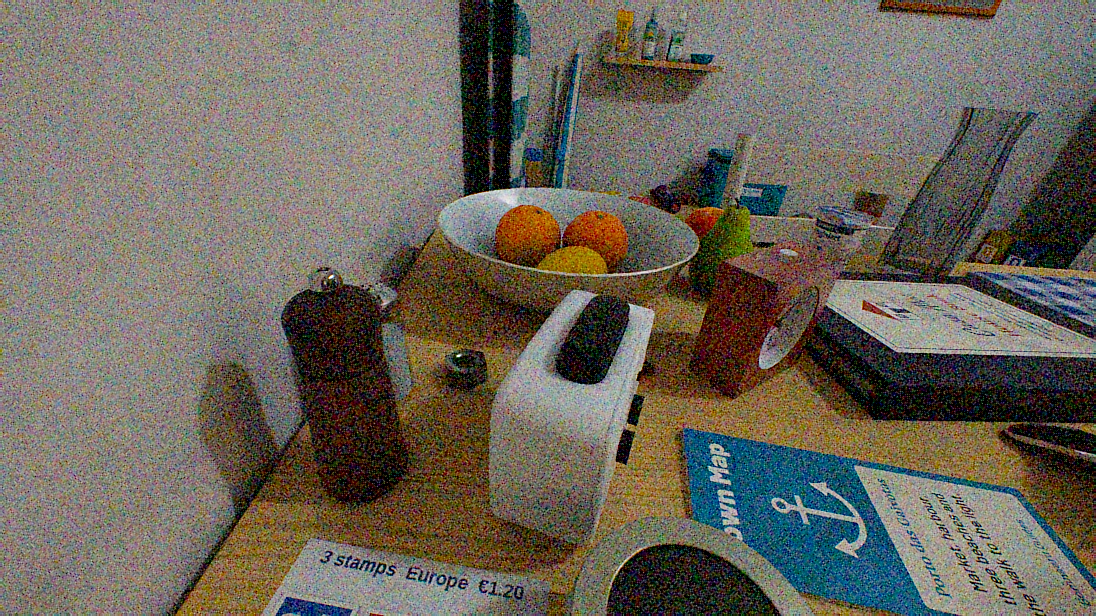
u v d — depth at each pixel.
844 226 0.553
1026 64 1.818
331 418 0.208
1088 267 1.739
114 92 0.157
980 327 0.413
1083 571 0.229
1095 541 0.251
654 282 0.371
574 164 2.063
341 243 0.348
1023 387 0.320
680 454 0.286
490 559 0.218
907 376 0.324
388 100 0.430
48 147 0.138
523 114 0.925
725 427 0.311
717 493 0.256
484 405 0.314
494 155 0.843
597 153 2.035
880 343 0.369
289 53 0.262
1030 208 2.133
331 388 0.200
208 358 0.212
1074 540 0.250
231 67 0.215
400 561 0.213
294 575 0.204
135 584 0.180
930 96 1.887
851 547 0.233
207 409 0.214
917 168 0.794
